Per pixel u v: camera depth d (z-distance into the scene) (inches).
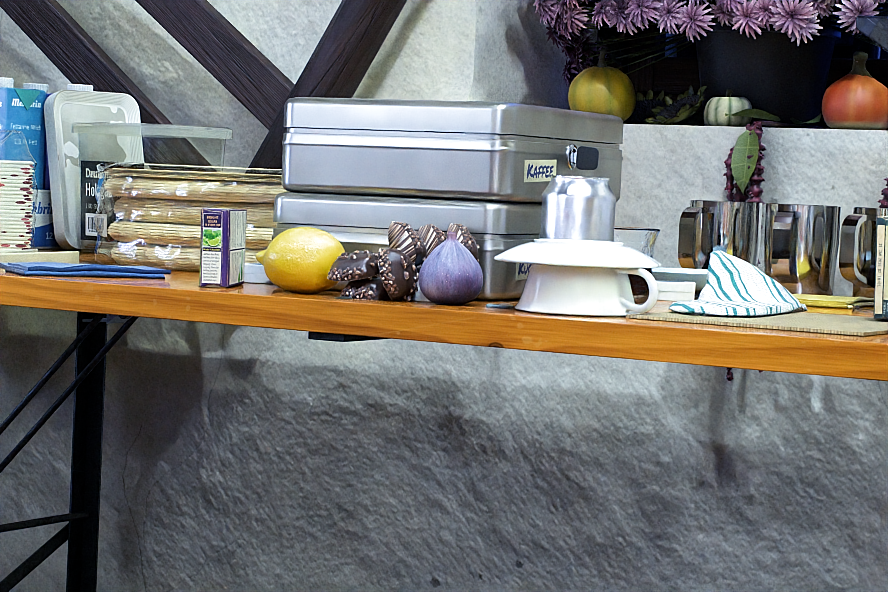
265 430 116.16
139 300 78.44
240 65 111.74
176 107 118.89
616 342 68.69
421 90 111.10
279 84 110.87
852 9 96.73
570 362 106.60
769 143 101.08
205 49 112.54
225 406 117.51
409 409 111.51
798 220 90.34
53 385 123.68
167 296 77.79
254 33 116.13
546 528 107.55
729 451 102.44
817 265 90.53
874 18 84.61
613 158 86.52
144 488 120.55
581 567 106.64
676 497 103.86
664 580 104.34
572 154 82.49
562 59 116.32
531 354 107.75
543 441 107.48
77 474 113.48
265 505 116.32
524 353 107.95
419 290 76.31
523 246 72.56
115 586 121.79
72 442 113.09
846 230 88.23
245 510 117.03
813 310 80.99
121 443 121.34
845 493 99.50
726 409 102.50
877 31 84.49
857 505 99.21
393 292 75.01
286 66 115.06
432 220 78.48
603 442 105.80
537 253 71.43
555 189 76.85
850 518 99.39
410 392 111.46
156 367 120.00
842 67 111.50
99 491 113.56
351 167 80.05
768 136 101.10
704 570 103.23
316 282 77.10
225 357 117.50
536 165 79.67
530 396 107.79
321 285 77.27
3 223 96.64
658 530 104.38
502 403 108.64
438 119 78.48
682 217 91.85
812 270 90.50
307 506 114.90
